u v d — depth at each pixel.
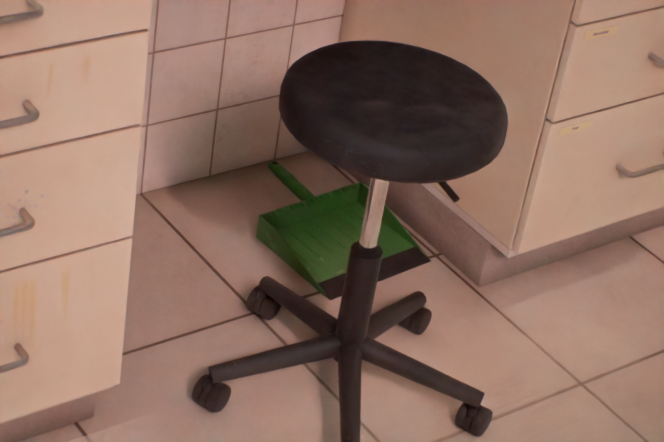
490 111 2.215
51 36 1.875
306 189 2.911
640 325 2.802
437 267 2.859
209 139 2.943
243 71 2.900
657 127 2.756
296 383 2.534
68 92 1.936
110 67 1.954
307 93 2.182
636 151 2.758
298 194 2.908
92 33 1.909
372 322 2.518
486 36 2.645
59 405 2.339
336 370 2.576
